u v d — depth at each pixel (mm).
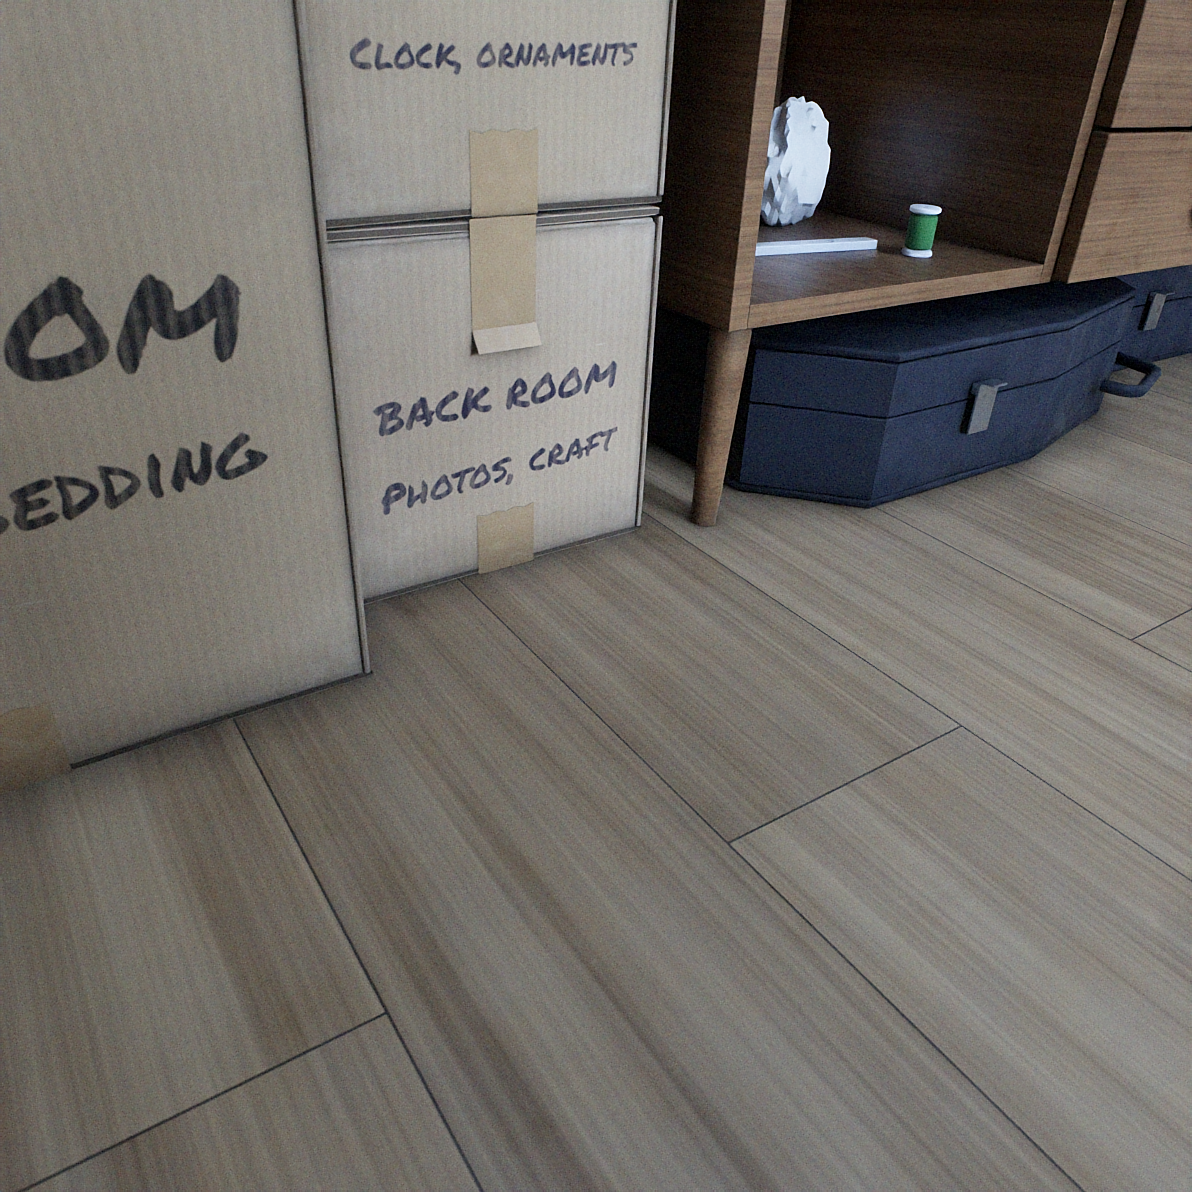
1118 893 480
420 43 531
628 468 761
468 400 651
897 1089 386
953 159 932
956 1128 373
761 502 855
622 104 618
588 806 519
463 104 560
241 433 490
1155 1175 360
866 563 766
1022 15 838
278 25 416
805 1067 393
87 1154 351
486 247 606
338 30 504
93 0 377
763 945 445
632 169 644
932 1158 363
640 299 691
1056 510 867
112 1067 380
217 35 405
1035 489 905
